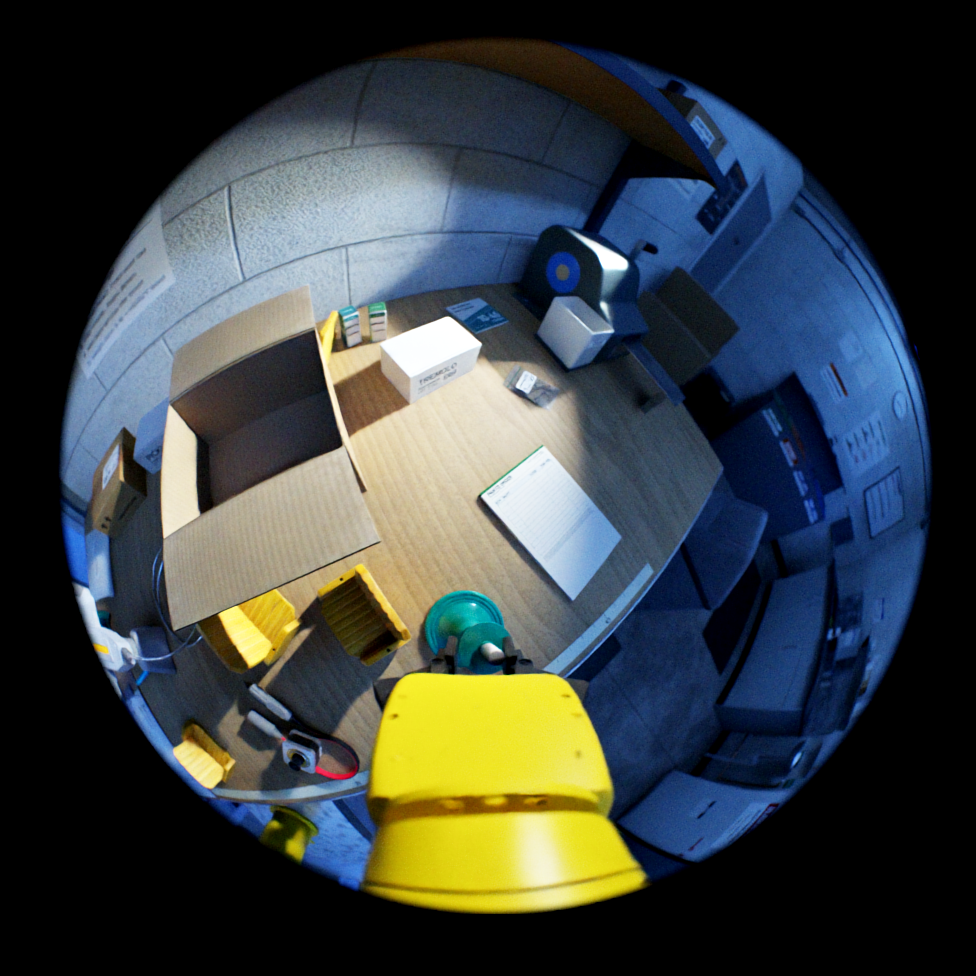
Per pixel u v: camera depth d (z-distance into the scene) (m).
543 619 0.340
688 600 0.811
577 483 0.441
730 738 0.871
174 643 0.140
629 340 0.547
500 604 0.335
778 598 1.434
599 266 0.424
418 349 0.381
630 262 0.472
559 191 0.406
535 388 0.493
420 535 0.343
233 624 0.189
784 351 1.304
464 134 0.205
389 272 0.442
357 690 0.239
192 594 0.119
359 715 0.224
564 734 0.075
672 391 0.517
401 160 0.219
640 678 1.142
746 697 0.906
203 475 0.247
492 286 0.622
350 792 0.151
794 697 0.506
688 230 0.674
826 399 1.062
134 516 0.166
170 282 0.109
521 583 0.353
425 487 0.370
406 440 0.389
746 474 1.842
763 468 1.663
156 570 0.169
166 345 0.183
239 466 0.290
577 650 0.331
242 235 0.169
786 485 1.481
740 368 1.795
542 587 0.358
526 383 0.488
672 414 0.616
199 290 0.178
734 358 1.805
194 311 0.197
